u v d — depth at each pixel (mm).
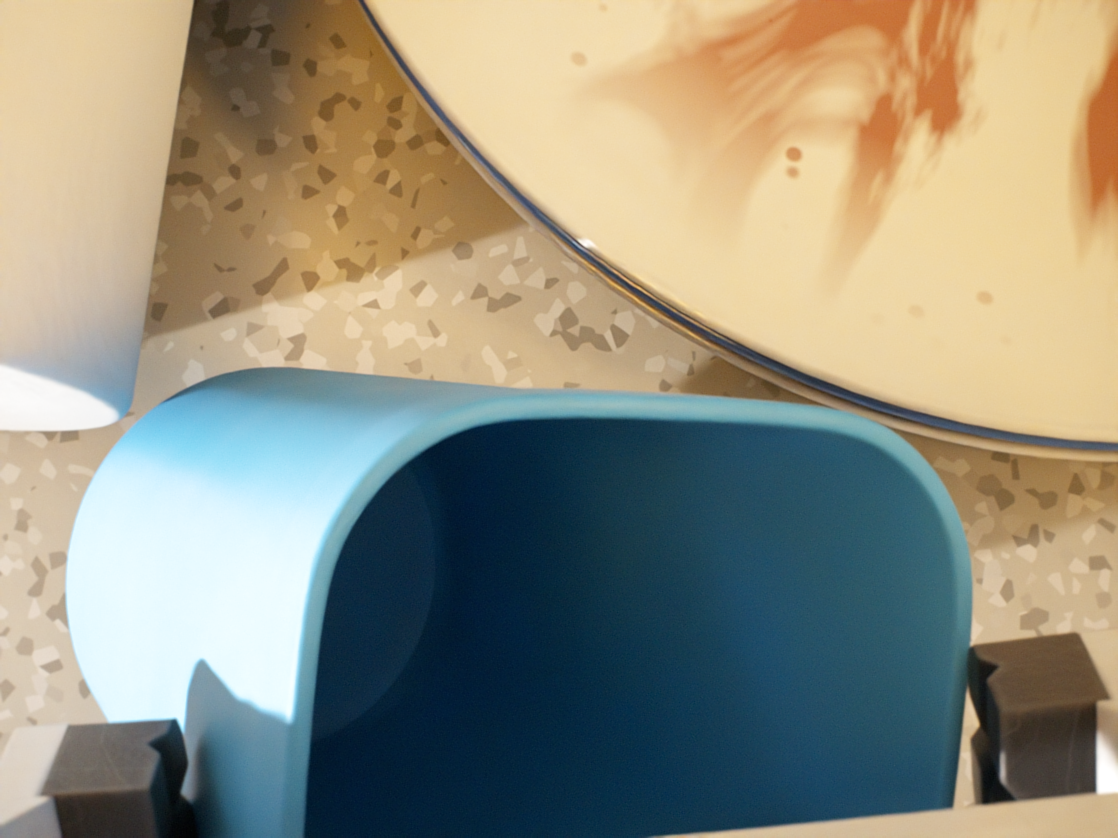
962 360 277
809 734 233
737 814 242
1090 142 292
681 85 289
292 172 310
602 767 262
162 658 230
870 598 225
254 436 228
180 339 305
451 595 296
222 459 230
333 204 309
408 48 279
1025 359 277
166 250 307
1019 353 278
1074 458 285
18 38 227
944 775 216
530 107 281
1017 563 303
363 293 307
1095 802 163
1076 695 199
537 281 308
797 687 235
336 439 206
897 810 221
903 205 287
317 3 314
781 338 275
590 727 266
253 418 236
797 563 234
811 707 233
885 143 290
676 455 241
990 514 304
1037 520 304
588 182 279
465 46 281
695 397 200
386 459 188
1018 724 198
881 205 287
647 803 254
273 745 191
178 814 215
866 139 290
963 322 280
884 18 295
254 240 308
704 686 249
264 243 308
